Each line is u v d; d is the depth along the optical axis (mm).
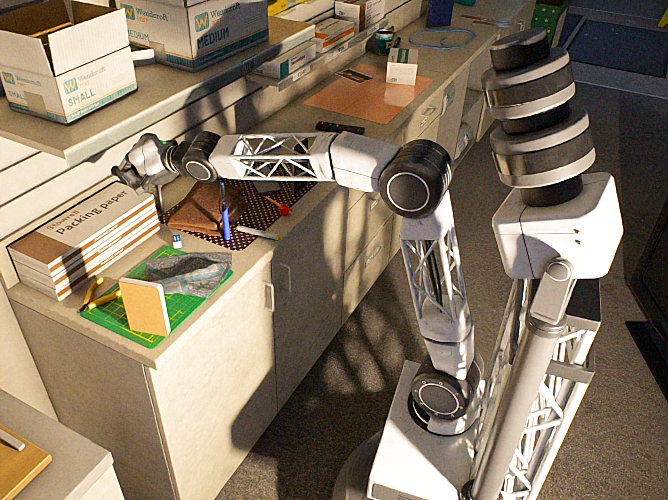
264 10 1485
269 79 1925
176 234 1568
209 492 1719
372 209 2246
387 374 2312
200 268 1424
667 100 4658
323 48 2140
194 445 1542
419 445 1292
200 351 1417
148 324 1253
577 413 2190
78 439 1059
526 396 951
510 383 960
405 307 2626
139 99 1210
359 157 1044
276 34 1579
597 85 4865
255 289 1576
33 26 1145
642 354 2433
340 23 2272
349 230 2094
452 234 1139
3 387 1476
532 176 711
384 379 2291
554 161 694
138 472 1606
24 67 1063
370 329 2508
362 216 2173
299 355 2036
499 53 685
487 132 4088
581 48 5605
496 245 3024
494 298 2694
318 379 2281
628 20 6448
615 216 767
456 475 1237
